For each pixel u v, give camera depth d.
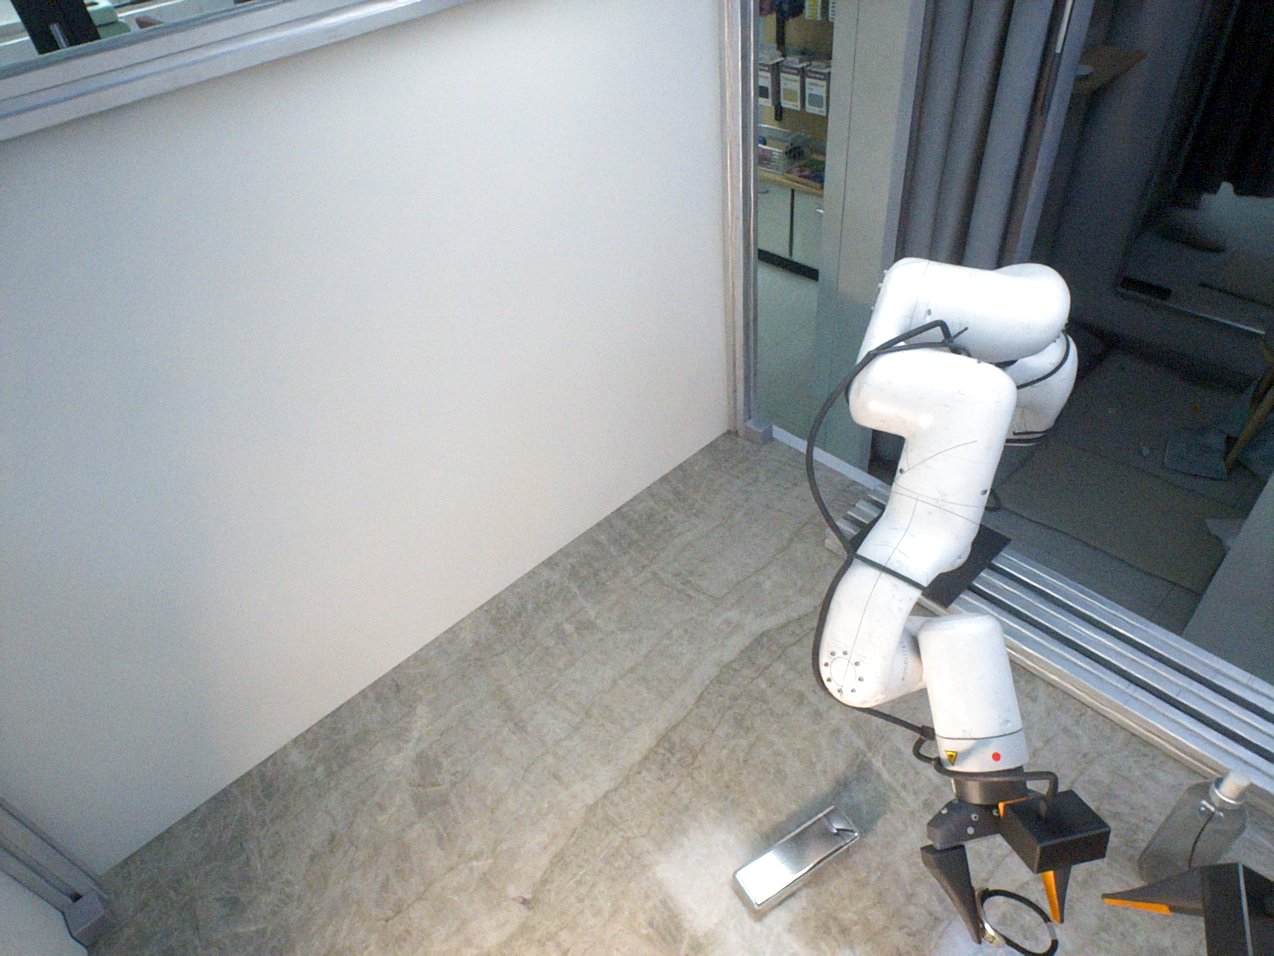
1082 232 2.981
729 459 1.535
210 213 0.797
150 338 0.810
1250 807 0.984
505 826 1.053
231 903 1.013
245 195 0.812
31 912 0.912
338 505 1.052
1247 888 0.586
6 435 0.762
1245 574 1.743
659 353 1.355
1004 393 0.729
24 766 0.918
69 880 0.977
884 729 1.103
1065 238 3.037
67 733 0.936
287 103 0.801
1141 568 2.324
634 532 1.418
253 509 0.971
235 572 0.992
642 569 1.354
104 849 1.040
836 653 0.772
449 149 0.939
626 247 1.197
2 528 0.795
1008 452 2.737
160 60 0.690
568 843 1.029
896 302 0.792
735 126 1.198
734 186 1.261
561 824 1.048
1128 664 1.096
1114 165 2.789
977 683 0.732
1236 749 0.997
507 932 0.958
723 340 1.461
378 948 0.958
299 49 0.750
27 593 0.838
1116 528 2.440
